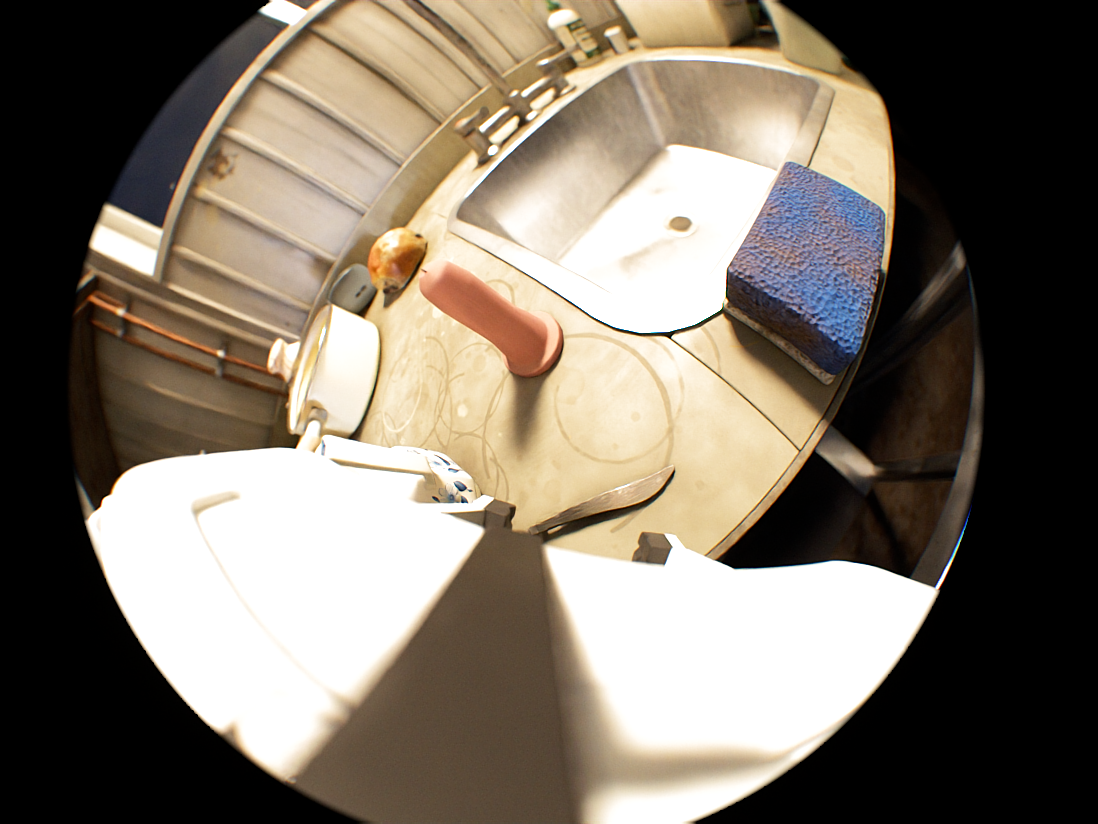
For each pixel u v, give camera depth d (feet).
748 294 0.279
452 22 0.593
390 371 0.966
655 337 0.439
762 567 1.371
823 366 0.224
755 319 0.317
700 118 0.870
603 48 0.982
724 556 1.819
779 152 0.651
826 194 0.176
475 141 1.012
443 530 0.175
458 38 0.536
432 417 0.733
